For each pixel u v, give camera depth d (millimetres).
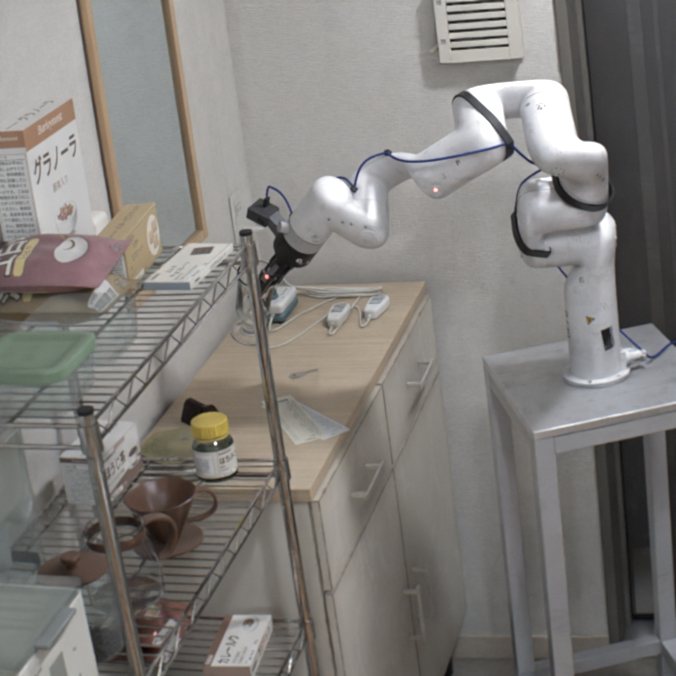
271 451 2771
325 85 3470
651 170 3502
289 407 2938
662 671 3337
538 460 2814
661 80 3449
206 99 3342
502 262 3471
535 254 2891
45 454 2529
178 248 2461
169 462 2679
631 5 3426
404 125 3449
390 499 3062
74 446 1867
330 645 2693
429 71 3407
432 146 2743
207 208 3307
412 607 3175
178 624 2062
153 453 2720
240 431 2865
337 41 3440
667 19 3416
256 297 2443
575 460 3544
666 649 3290
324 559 2655
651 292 3569
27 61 2570
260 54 3488
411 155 2782
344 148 3494
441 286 3518
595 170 2708
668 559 3279
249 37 3485
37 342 1968
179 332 3114
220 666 2420
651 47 3439
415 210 3490
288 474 2509
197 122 3284
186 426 2813
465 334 3532
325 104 3480
